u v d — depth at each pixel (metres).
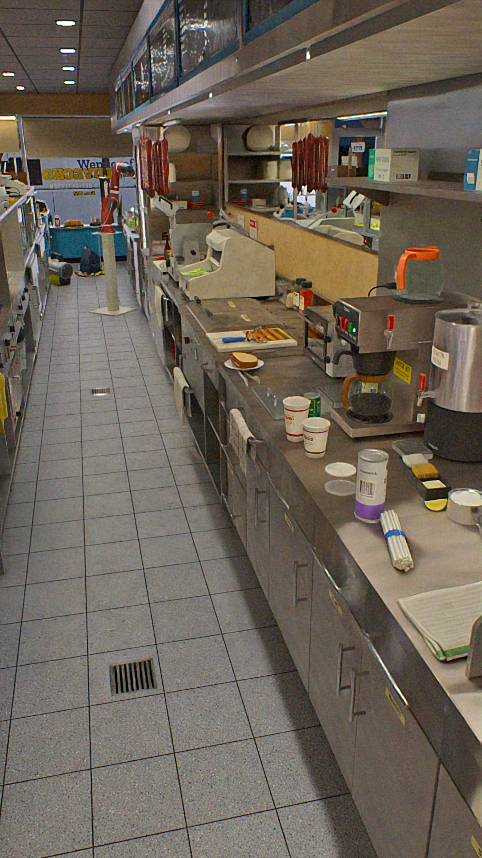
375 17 1.215
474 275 2.339
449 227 2.468
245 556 3.247
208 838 1.921
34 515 3.641
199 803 2.024
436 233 2.563
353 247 3.371
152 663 2.579
